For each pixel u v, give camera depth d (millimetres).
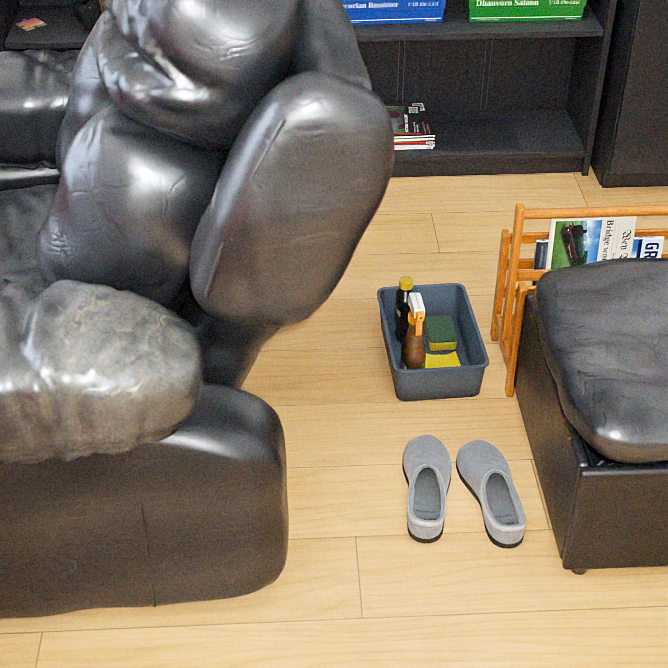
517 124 3304
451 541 2149
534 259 2487
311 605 2031
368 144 1477
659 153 3052
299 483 2270
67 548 1834
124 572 1876
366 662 1936
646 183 3169
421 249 2932
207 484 1765
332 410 2442
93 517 1790
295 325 2679
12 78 2230
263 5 1499
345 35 1744
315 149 1467
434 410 2441
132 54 1588
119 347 1596
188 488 1768
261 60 1511
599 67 3016
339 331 2660
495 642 1968
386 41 3218
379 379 2523
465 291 2617
